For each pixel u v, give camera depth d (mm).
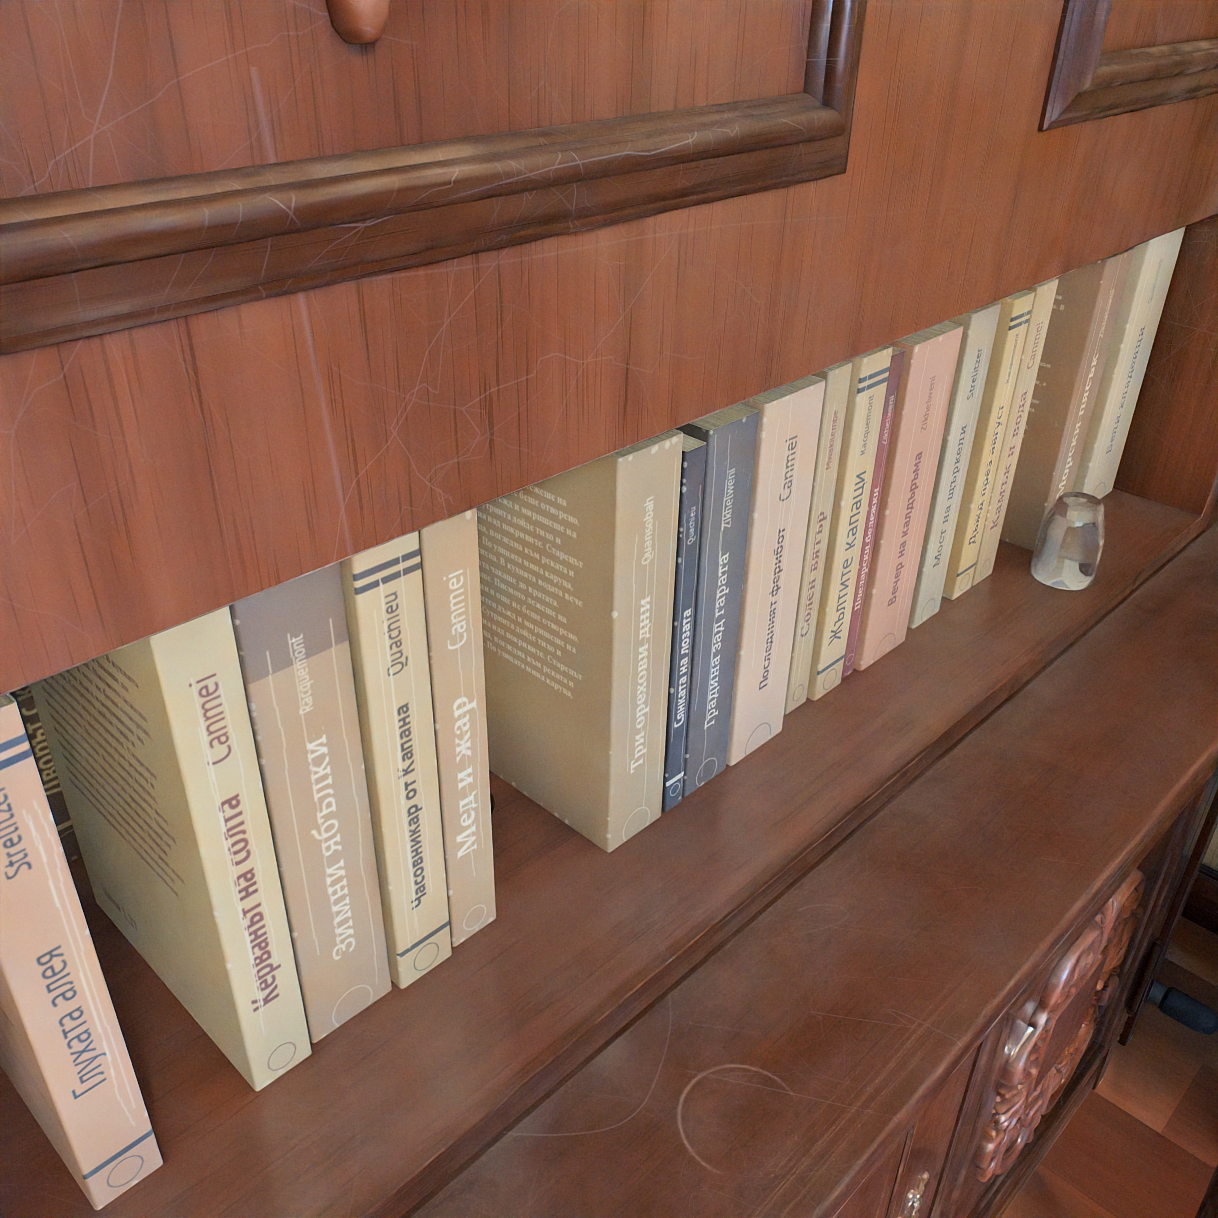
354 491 231
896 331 367
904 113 322
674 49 249
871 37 298
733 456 429
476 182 213
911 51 313
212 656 295
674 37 247
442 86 210
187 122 179
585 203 241
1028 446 688
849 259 331
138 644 288
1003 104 361
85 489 190
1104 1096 1009
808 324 328
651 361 284
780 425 443
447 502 251
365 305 216
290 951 360
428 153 210
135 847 368
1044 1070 722
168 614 211
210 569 214
